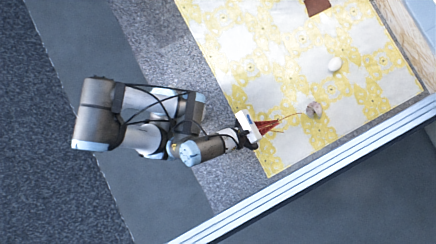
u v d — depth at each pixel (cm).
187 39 128.1
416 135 193.8
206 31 128.2
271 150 123.0
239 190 121.8
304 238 188.6
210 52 127.3
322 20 128.0
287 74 126.0
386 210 189.6
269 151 123.0
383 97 124.5
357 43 126.9
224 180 122.2
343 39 127.1
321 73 125.8
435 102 52.3
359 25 127.6
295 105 124.7
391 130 51.9
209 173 122.6
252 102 125.0
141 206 191.9
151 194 192.5
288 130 123.7
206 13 129.0
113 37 202.9
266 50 127.1
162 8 129.6
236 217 50.9
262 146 123.2
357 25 127.6
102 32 203.3
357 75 125.5
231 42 127.6
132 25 129.0
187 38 128.2
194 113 94.1
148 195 192.5
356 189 191.1
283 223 189.7
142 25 129.0
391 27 126.2
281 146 123.1
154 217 191.1
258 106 124.8
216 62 126.9
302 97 125.0
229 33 128.0
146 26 128.9
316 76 125.7
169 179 193.3
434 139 186.9
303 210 190.3
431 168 191.7
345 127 123.5
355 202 190.3
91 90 82.7
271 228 189.5
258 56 126.9
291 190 50.5
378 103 124.3
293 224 189.5
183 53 127.5
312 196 191.0
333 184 191.6
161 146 102.6
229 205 121.2
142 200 192.2
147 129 99.9
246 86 125.7
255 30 128.0
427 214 189.0
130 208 191.8
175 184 192.9
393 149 193.2
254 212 50.3
